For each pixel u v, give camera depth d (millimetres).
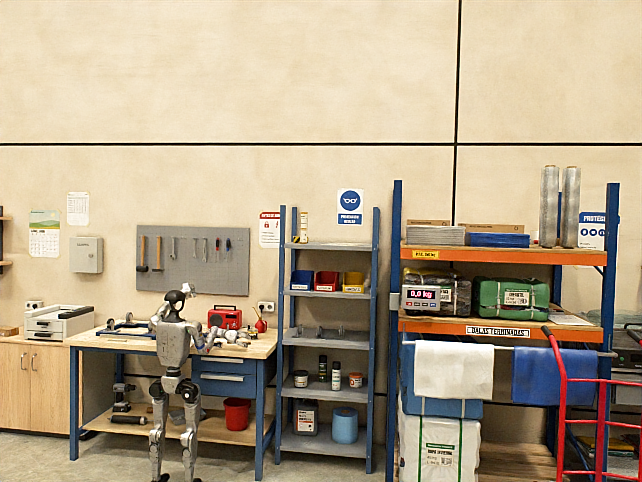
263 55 3760
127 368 4012
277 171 3771
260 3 3752
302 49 3713
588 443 3124
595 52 3400
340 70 3674
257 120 3783
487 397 2632
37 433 3719
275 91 3754
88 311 3904
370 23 3630
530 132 3481
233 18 3788
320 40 3690
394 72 3614
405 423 2867
